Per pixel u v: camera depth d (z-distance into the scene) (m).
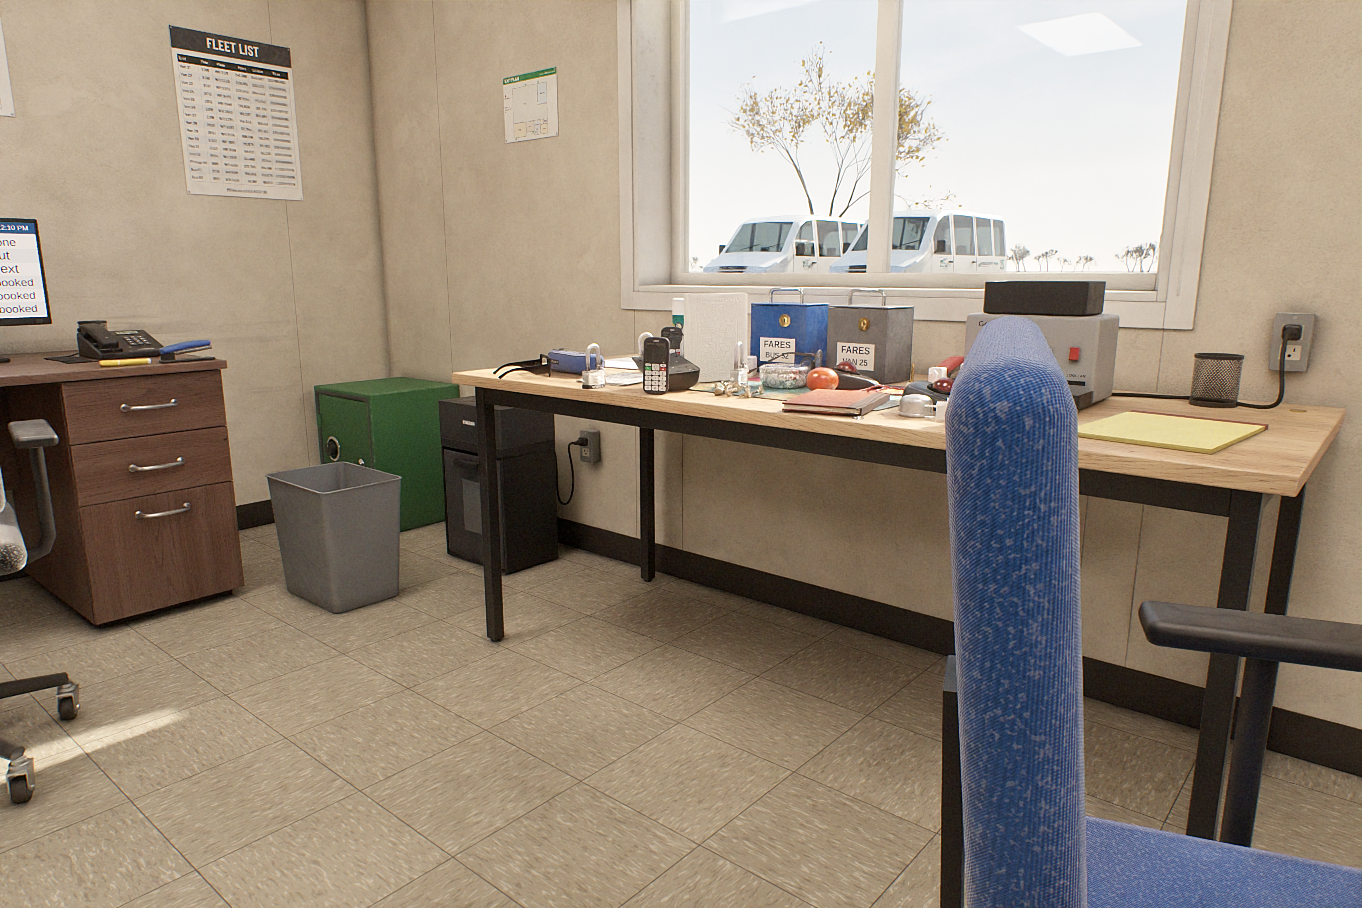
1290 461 1.198
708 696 2.095
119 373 2.384
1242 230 1.743
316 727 1.955
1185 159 1.781
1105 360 1.701
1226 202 1.753
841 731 1.935
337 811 1.651
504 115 3.099
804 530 2.546
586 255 2.948
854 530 2.437
